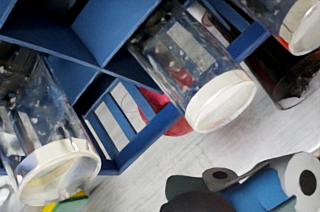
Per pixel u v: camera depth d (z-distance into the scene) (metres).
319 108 0.352
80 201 0.595
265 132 0.410
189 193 0.122
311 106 0.359
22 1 0.216
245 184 0.129
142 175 0.569
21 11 0.203
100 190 0.645
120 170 0.350
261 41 0.234
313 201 0.123
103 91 0.356
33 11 0.218
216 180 0.191
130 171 0.587
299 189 0.122
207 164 0.479
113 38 0.219
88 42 0.236
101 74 0.356
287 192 0.120
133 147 0.335
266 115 0.405
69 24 0.250
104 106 0.418
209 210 0.111
